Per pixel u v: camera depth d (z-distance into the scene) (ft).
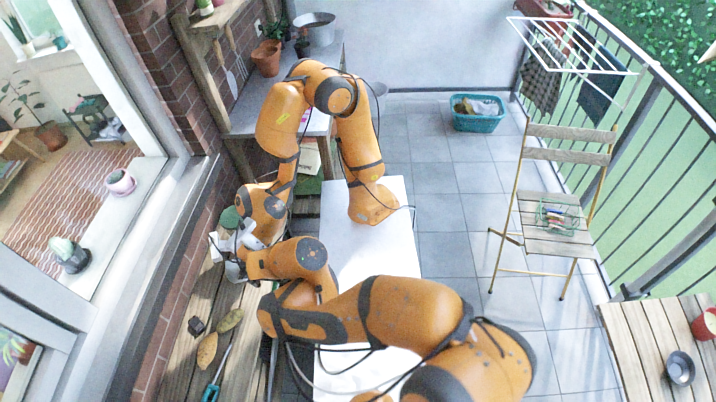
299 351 5.009
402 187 4.682
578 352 4.561
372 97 8.255
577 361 4.476
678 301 2.678
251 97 4.968
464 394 1.039
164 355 3.090
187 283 3.593
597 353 4.503
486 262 5.781
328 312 1.656
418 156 7.782
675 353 2.312
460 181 7.143
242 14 5.098
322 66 2.675
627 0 11.331
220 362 3.058
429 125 8.546
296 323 1.793
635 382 2.294
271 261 2.338
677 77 9.333
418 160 7.690
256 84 5.231
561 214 4.519
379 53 8.405
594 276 5.361
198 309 3.453
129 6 2.645
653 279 3.807
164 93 3.380
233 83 4.450
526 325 4.953
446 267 5.790
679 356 2.303
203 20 3.381
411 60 8.499
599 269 5.087
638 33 11.030
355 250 4.047
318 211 5.750
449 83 8.948
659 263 3.499
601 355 4.472
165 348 3.117
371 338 1.539
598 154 4.156
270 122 2.607
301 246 2.094
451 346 1.294
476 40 7.934
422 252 6.040
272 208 2.856
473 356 1.195
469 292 5.434
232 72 4.802
